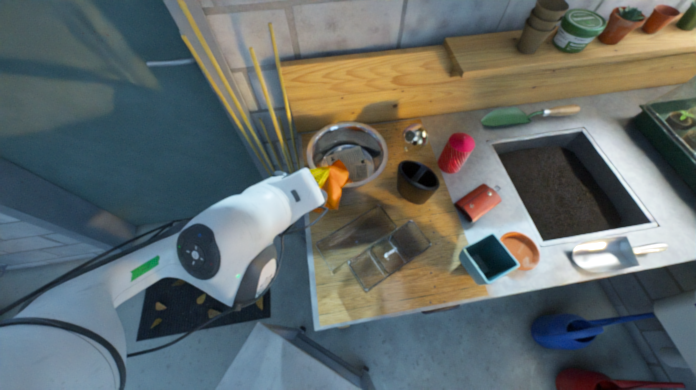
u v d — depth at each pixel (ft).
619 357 4.254
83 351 0.676
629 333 4.408
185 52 2.565
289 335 3.374
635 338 4.326
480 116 2.943
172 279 4.827
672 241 2.260
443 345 4.336
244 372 2.261
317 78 2.288
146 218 5.139
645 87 3.133
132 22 2.277
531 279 2.112
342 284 2.092
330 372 2.260
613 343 4.346
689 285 3.552
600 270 2.094
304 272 4.893
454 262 2.173
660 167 2.618
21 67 2.440
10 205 3.297
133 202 4.601
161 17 2.280
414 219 2.354
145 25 2.313
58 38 2.289
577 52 2.119
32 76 2.524
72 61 2.468
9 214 3.400
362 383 3.150
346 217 2.364
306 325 4.477
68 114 2.933
